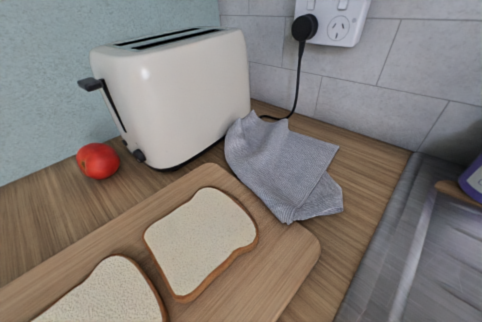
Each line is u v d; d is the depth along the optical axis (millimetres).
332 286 208
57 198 323
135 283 194
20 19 294
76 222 286
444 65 285
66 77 356
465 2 247
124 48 278
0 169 344
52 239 267
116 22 375
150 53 251
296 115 490
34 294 203
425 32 283
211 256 210
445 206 277
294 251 222
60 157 399
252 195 286
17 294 204
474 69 268
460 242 239
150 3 402
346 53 362
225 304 188
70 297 188
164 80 269
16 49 303
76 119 392
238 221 240
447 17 262
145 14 404
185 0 447
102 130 434
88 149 323
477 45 257
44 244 262
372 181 314
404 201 279
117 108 302
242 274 207
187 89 299
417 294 202
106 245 239
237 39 348
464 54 268
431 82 303
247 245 217
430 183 302
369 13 314
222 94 360
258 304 186
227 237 225
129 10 382
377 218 265
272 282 200
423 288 205
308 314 191
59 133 382
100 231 254
